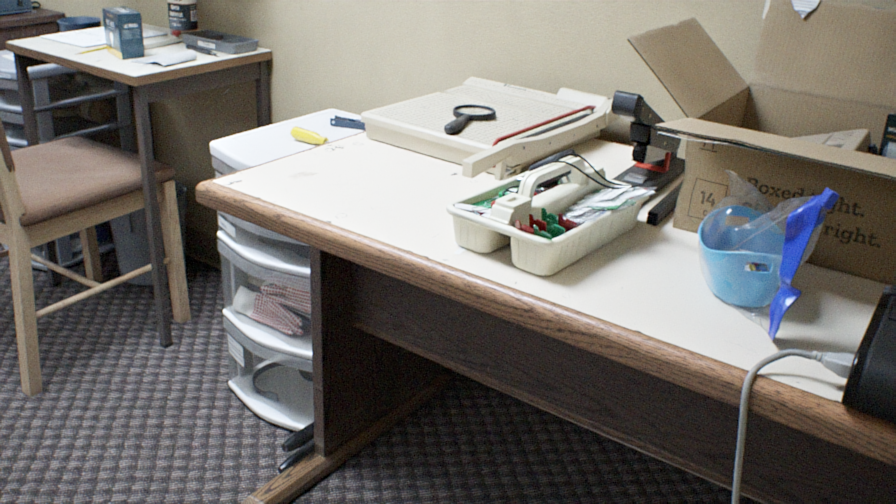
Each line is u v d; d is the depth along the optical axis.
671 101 1.682
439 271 1.142
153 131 2.770
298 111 2.329
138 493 1.771
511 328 1.533
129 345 2.309
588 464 1.927
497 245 1.190
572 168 1.235
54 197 1.995
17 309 1.995
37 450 1.882
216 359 2.265
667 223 1.320
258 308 2.002
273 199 1.343
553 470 1.903
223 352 2.299
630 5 1.670
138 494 1.769
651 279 1.134
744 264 1.028
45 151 2.284
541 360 1.515
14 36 2.750
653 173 1.482
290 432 1.989
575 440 2.008
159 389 2.125
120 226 2.548
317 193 1.375
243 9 2.335
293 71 2.293
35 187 2.031
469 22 1.908
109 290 2.596
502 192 1.237
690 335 0.999
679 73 1.299
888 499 1.206
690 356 0.958
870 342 0.868
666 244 1.244
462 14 1.912
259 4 2.291
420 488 1.829
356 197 1.366
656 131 1.420
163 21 2.562
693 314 1.047
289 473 1.795
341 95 2.214
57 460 1.854
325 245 1.257
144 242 2.564
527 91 1.801
